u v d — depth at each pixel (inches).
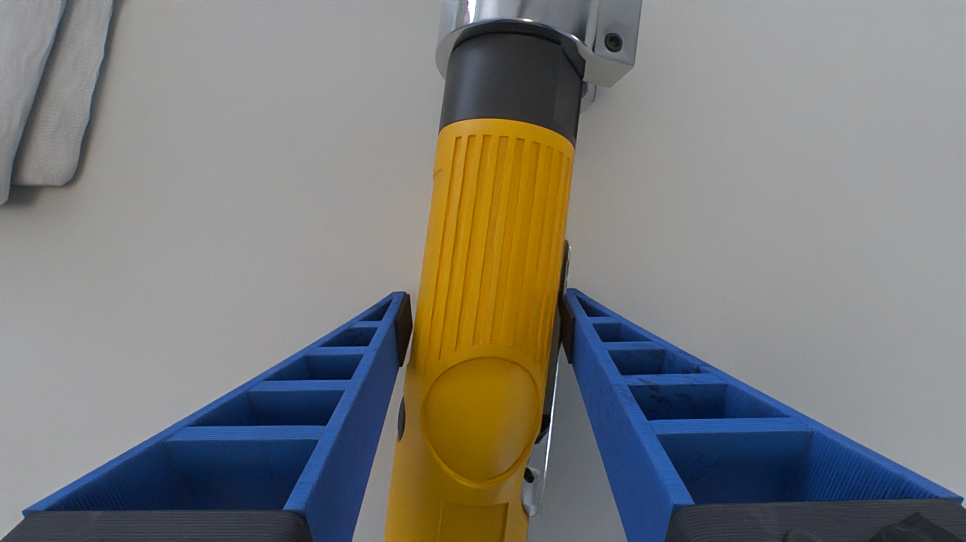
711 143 5.46
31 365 5.74
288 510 1.97
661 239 5.39
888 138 5.33
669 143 5.49
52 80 5.70
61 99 5.68
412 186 5.64
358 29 5.87
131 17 6.10
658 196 5.44
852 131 5.36
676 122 5.51
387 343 3.74
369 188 5.67
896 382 5.08
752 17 5.56
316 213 5.68
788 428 2.44
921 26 5.42
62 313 5.78
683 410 2.99
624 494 2.66
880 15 5.47
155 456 2.42
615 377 2.97
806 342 5.18
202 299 5.68
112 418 5.61
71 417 5.65
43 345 5.76
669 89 5.55
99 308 5.75
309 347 3.49
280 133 5.81
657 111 5.53
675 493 2.01
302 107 5.82
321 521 2.17
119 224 5.84
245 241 5.71
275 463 2.53
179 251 5.75
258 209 5.74
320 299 5.58
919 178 5.27
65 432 5.63
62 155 5.67
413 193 5.63
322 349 3.46
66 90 5.71
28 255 5.88
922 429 5.02
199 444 2.47
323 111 5.80
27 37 5.42
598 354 3.28
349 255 5.61
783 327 5.22
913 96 5.36
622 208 5.45
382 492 5.33
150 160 5.89
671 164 5.46
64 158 5.68
